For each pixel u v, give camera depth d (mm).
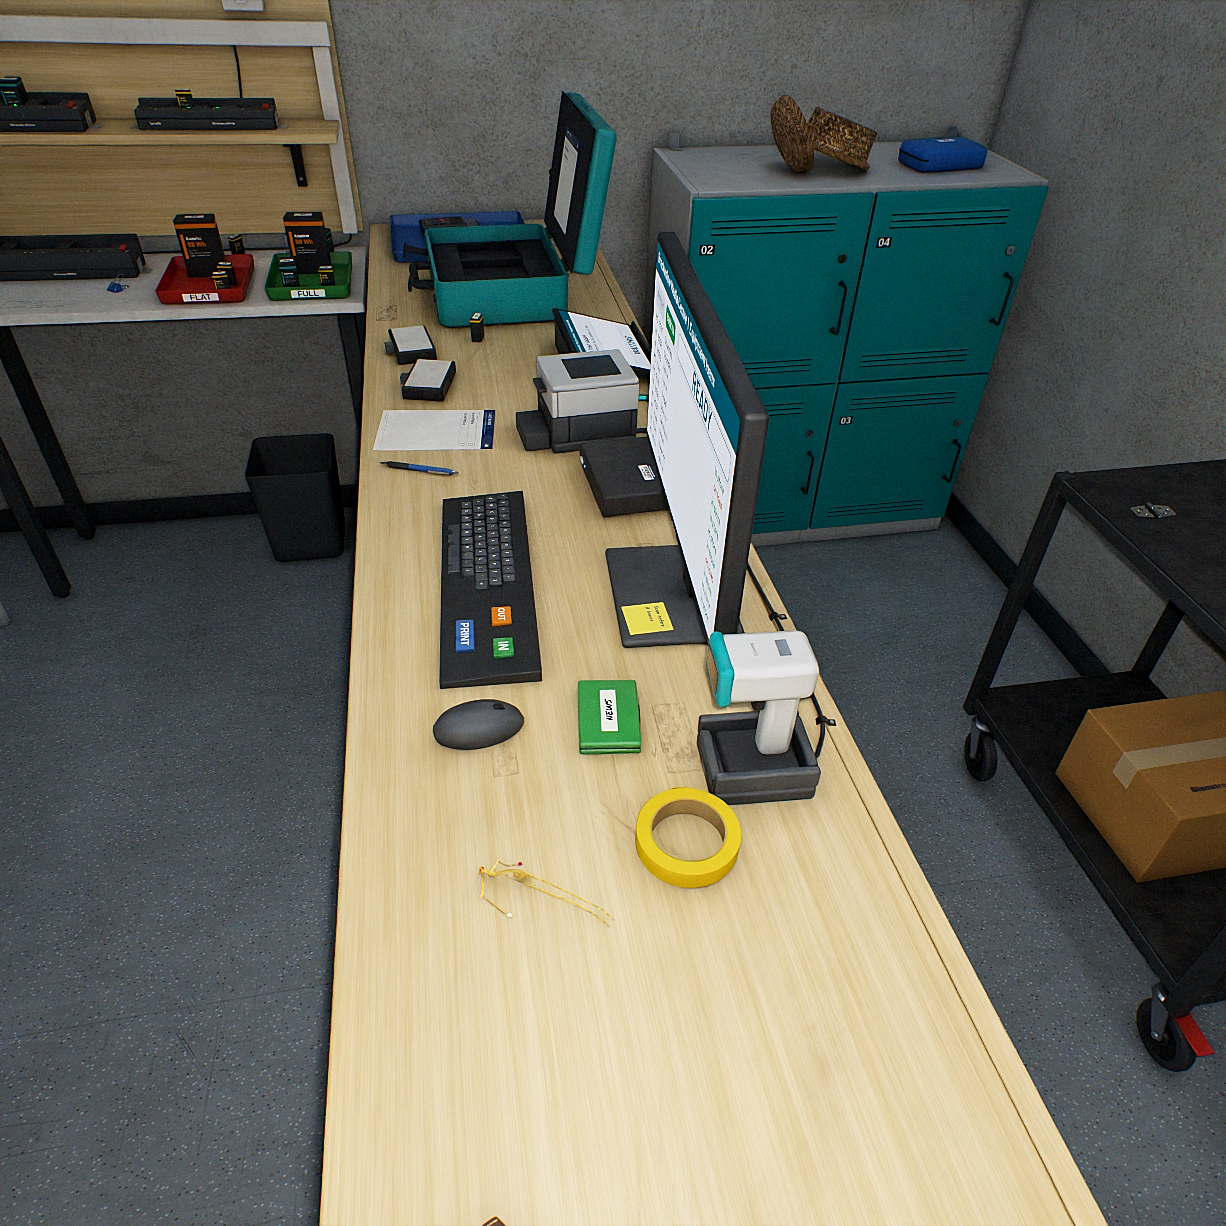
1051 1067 1724
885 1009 847
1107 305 2329
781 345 2521
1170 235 2115
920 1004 852
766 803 1026
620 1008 841
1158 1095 1693
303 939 1880
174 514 3005
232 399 2806
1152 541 1622
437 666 1184
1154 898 1756
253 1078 1670
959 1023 840
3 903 1930
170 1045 1713
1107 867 1807
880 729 2374
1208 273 2023
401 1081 787
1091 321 2390
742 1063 806
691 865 931
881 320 2530
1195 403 2089
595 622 1260
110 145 2321
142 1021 1746
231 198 2445
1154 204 2152
